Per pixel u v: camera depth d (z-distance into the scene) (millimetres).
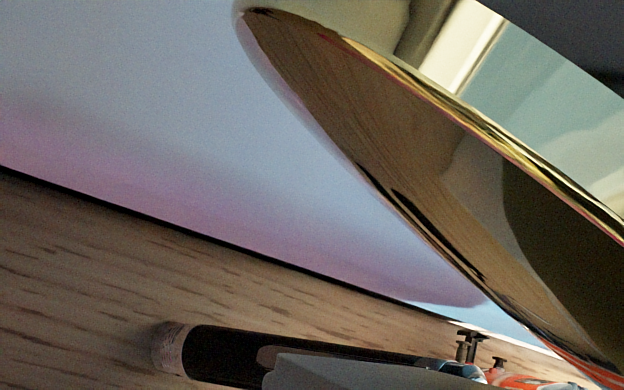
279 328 403
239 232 170
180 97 151
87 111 143
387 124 79
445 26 72
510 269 84
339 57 76
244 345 352
